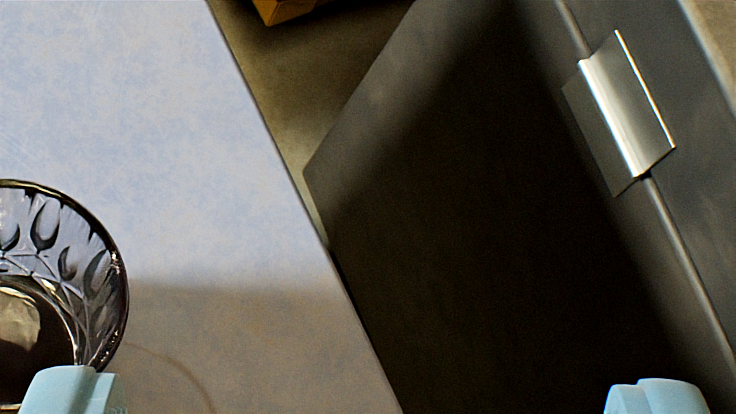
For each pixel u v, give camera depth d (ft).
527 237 3.118
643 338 2.792
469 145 3.254
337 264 4.288
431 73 3.332
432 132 3.404
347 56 4.548
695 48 2.417
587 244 2.899
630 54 2.597
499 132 3.114
